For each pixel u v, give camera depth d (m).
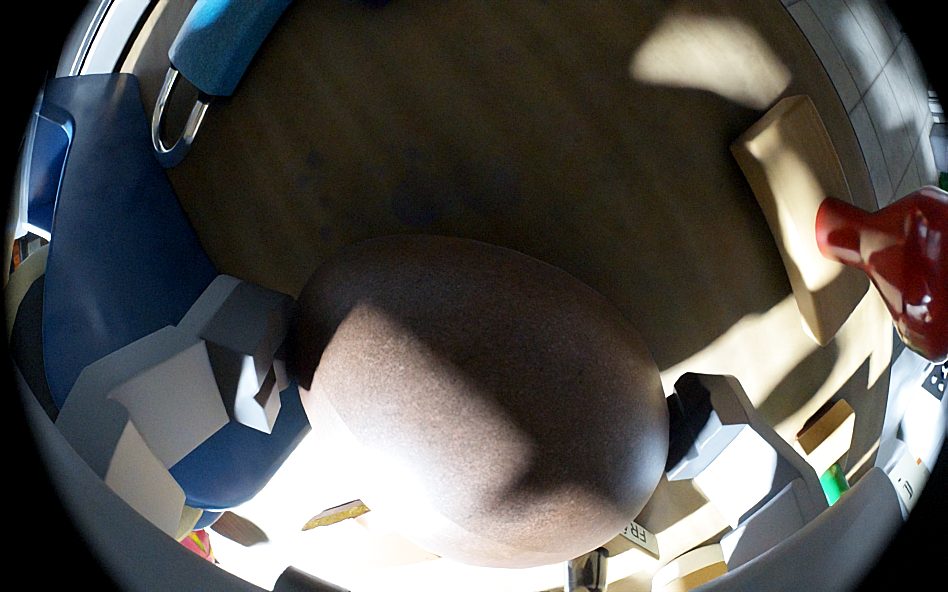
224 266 0.107
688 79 0.073
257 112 0.091
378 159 0.090
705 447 0.056
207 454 0.064
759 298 0.085
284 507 0.142
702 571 0.095
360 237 0.096
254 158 0.095
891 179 0.663
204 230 0.105
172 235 0.093
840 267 0.061
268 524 0.155
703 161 0.079
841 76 0.631
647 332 0.092
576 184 0.085
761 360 0.089
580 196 0.086
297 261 0.101
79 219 0.050
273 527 0.155
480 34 0.078
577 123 0.082
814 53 0.059
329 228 0.097
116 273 0.063
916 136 0.507
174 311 0.081
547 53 0.078
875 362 0.079
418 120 0.086
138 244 0.076
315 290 0.058
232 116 0.092
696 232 0.084
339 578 0.161
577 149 0.083
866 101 0.614
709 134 0.076
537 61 0.079
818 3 0.539
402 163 0.090
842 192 0.056
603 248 0.088
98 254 0.057
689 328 0.090
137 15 0.069
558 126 0.082
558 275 0.060
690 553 0.112
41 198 0.051
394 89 0.085
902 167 0.615
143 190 0.085
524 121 0.083
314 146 0.091
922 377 0.179
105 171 0.066
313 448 0.122
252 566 0.205
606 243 0.088
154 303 0.074
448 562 0.132
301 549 0.157
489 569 0.130
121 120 0.079
